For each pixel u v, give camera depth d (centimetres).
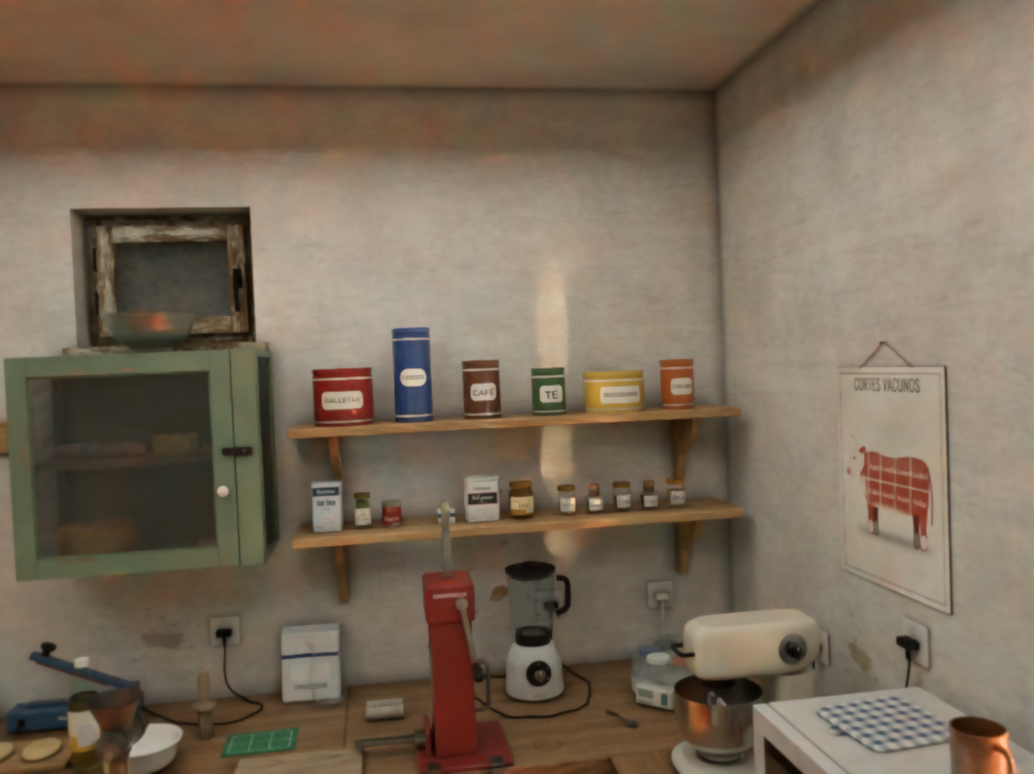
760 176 242.2
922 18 168.5
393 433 235.2
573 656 269.1
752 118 245.6
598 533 269.5
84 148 243.7
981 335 156.0
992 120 150.8
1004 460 151.6
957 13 158.5
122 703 194.5
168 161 247.3
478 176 261.3
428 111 258.5
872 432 191.4
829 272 207.6
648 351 270.8
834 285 205.6
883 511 188.5
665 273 271.1
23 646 244.1
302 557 255.6
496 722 224.5
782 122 227.9
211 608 251.8
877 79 184.4
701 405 269.6
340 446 251.8
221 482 218.6
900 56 176.1
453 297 260.9
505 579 265.2
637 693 234.5
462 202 260.7
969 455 160.7
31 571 212.0
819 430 215.7
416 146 258.2
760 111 240.4
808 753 145.3
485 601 264.4
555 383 249.1
